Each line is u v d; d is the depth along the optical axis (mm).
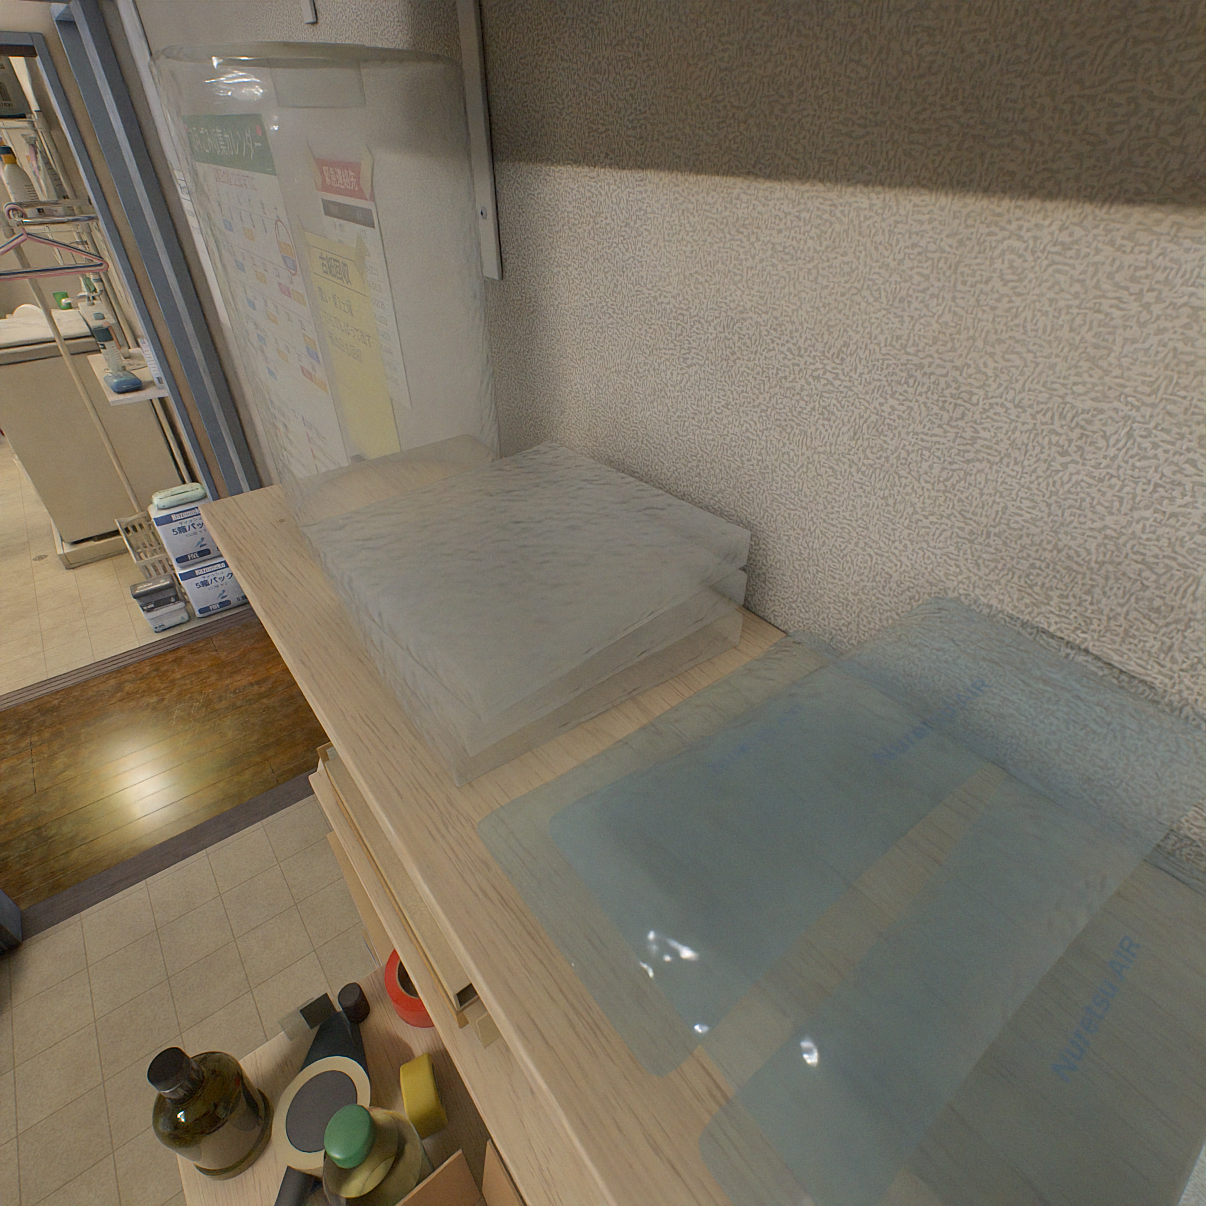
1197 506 198
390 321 630
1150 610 218
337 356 797
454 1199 574
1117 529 217
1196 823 230
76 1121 1377
